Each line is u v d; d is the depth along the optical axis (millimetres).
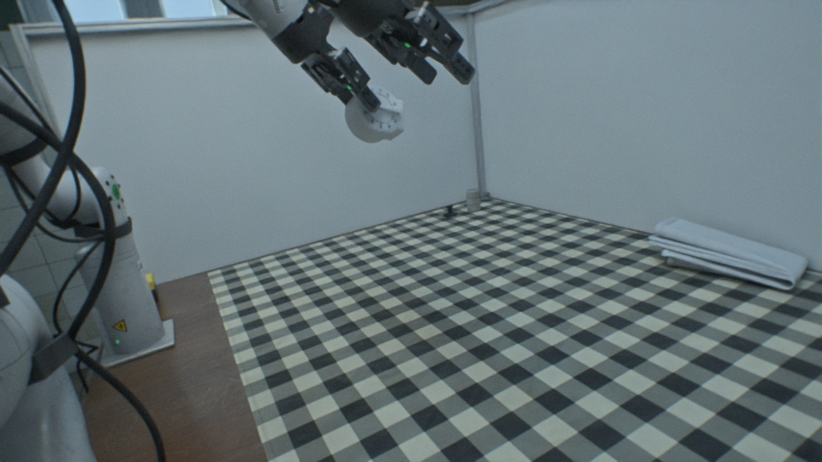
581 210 1225
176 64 1063
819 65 717
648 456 465
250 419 601
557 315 755
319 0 423
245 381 686
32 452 267
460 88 1457
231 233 1211
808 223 784
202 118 1115
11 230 2134
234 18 1083
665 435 488
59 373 295
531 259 997
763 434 473
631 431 499
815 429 471
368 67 1292
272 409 614
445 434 530
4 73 517
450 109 1457
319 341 773
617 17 991
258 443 556
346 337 774
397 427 551
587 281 861
